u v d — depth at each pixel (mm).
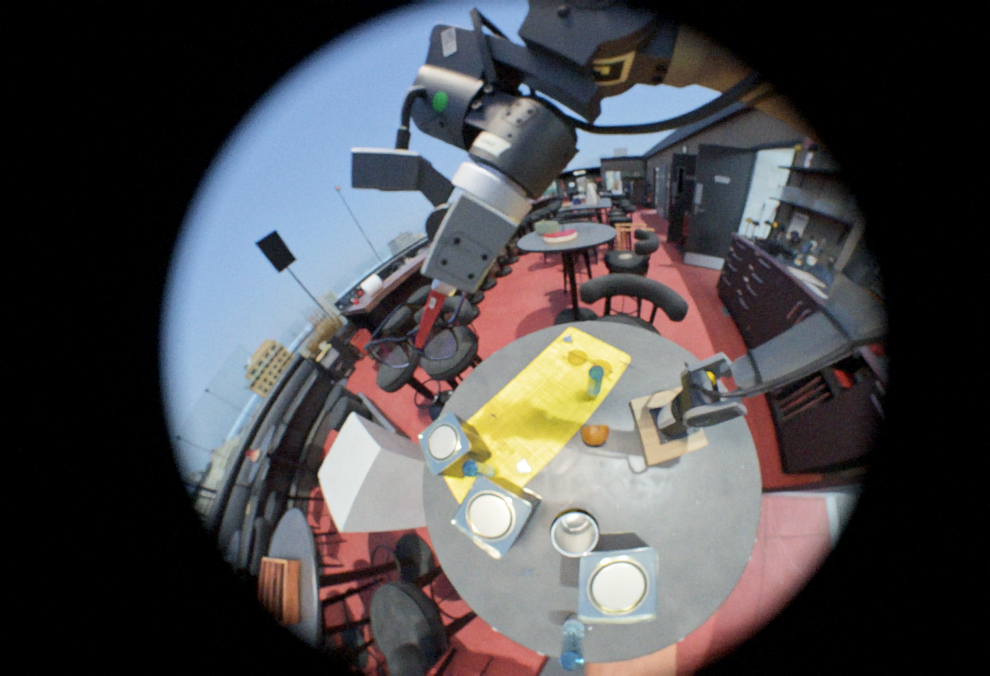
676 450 237
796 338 63
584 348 471
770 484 400
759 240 729
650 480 230
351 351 2975
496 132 53
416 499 745
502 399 436
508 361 516
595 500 240
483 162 71
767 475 447
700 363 187
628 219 2142
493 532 176
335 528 845
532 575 169
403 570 637
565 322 2007
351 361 2990
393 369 1063
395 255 3643
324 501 1068
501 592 151
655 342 417
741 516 110
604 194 3936
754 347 914
